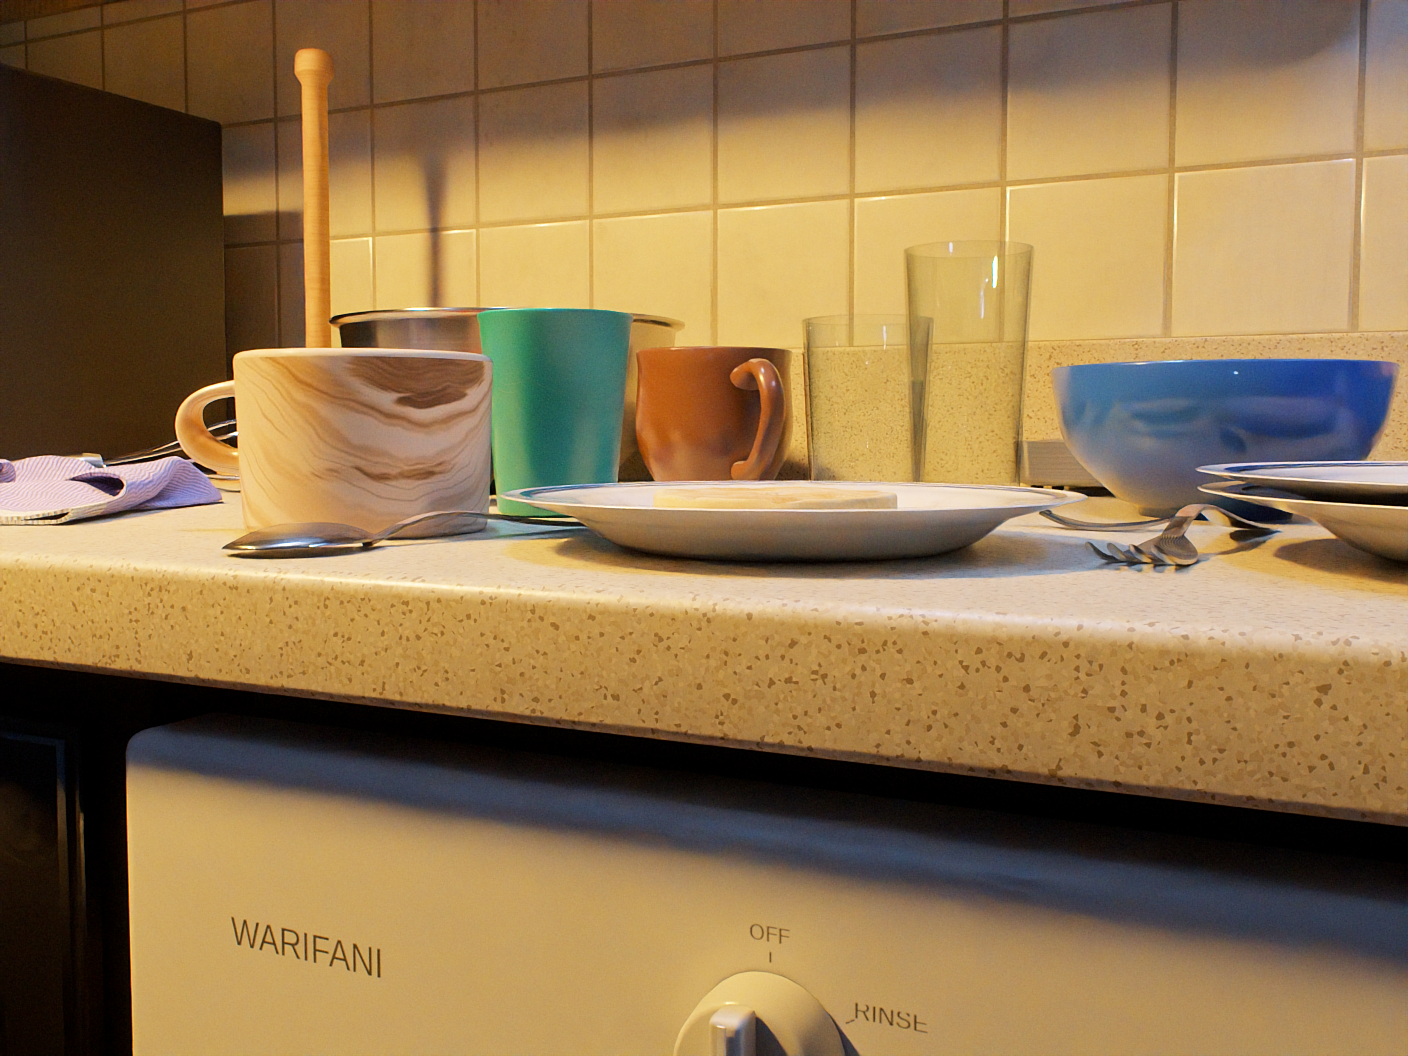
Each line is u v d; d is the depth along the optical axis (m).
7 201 0.933
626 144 1.039
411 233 1.137
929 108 0.932
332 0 1.160
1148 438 0.566
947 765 0.299
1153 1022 0.294
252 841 0.411
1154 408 0.560
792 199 0.982
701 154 1.011
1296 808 0.268
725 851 0.339
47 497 0.619
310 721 0.458
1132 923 0.295
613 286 1.051
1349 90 0.816
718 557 0.403
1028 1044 0.307
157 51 1.255
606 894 0.355
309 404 0.476
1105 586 0.343
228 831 0.416
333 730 0.436
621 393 0.617
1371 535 0.373
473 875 0.374
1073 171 0.891
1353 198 0.819
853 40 0.955
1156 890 0.294
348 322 0.798
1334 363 0.541
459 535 0.505
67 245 0.977
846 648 0.308
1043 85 0.897
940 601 0.313
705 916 0.342
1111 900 0.297
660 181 1.028
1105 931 0.298
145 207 1.040
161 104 1.256
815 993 0.330
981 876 0.310
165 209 1.058
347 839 0.394
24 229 0.945
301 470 0.479
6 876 0.469
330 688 0.377
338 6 1.157
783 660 0.315
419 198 1.130
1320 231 0.827
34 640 0.432
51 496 0.620
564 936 0.362
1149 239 0.872
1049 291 0.902
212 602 0.396
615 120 1.043
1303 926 0.280
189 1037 0.428
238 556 0.422
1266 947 0.283
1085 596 0.322
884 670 0.304
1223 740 0.272
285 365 0.477
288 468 0.480
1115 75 0.876
